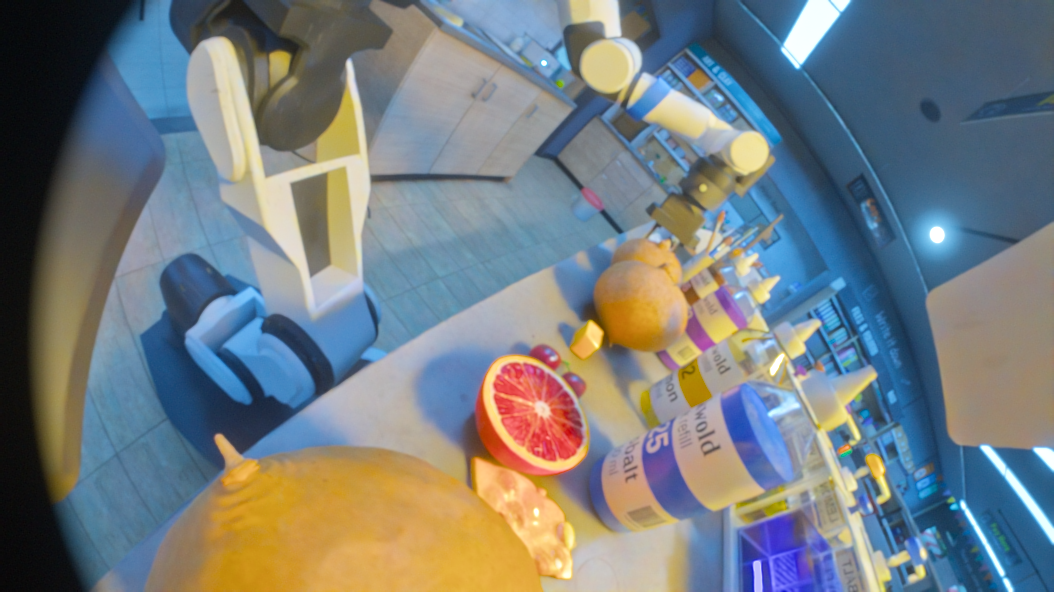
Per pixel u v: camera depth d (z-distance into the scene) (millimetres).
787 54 2220
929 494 5455
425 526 53
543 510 164
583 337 282
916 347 4042
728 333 402
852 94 1899
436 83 951
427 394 156
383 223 1148
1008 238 1188
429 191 1521
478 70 1057
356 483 51
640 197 3744
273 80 113
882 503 3075
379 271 1032
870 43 1259
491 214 1925
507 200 2206
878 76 1455
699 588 226
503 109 1461
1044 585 1235
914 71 1121
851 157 2721
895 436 4752
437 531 55
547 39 1658
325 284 289
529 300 283
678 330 331
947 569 1068
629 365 364
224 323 323
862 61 1474
